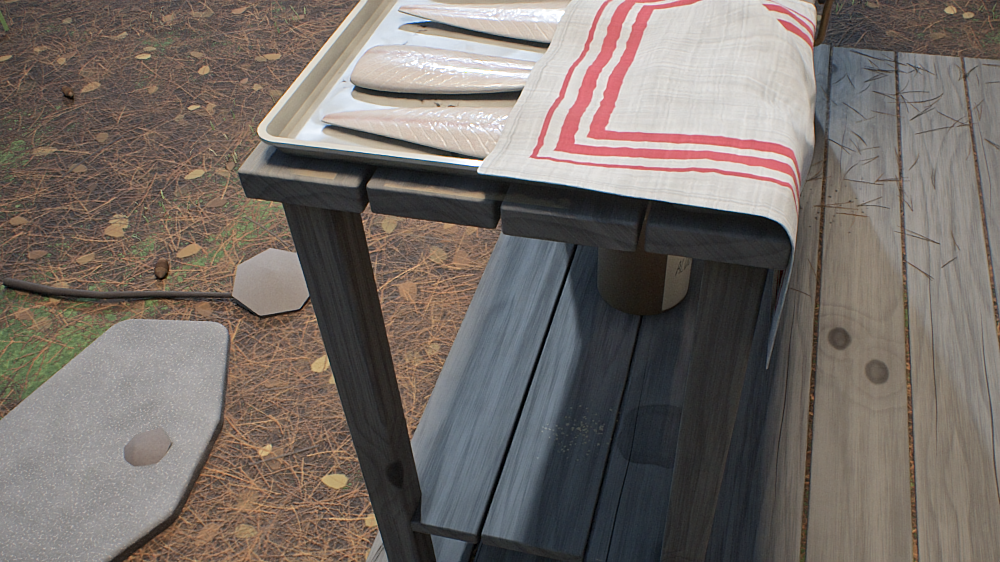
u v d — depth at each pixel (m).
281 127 0.663
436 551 1.179
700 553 0.910
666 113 0.629
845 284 1.492
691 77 0.665
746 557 1.154
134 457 1.277
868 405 1.315
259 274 1.509
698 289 1.266
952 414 1.298
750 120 0.611
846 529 1.175
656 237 0.590
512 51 0.742
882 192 1.656
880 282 1.492
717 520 1.193
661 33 0.713
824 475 1.234
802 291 1.486
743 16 0.689
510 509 1.029
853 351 1.389
